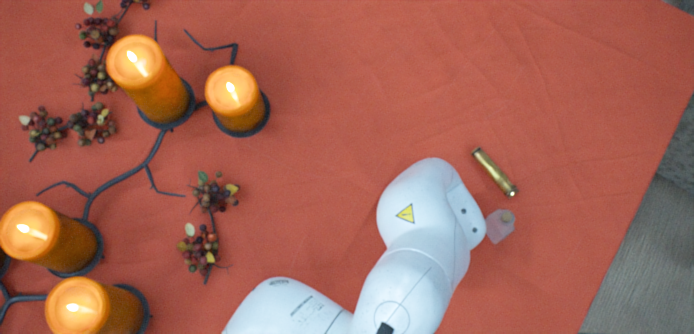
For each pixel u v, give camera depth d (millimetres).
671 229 1774
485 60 1094
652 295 1728
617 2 1117
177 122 1040
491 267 1001
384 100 1079
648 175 1034
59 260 902
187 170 1053
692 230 1772
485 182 1037
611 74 1083
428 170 747
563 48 1097
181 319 989
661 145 1047
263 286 651
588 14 1113
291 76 1094
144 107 974
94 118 1039
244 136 1044
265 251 1015
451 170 790
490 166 1022
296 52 1106
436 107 1074
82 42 1118
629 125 1058
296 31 1116
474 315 982
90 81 1074
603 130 1057
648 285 1735
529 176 1039
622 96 1072
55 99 1091
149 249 1019
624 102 1069
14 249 851
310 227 1023
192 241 1021
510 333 974
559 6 1118
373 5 1127
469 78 1086
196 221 1030
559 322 976
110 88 1057
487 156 1030
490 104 1073
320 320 628
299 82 1091
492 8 1120
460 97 1078
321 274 1003
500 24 1112
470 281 996
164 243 1021
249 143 1063
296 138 1064
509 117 1066
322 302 645
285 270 1006
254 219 1029
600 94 1074
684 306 1718
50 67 1107
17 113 1086
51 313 817
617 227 1013
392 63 1097
